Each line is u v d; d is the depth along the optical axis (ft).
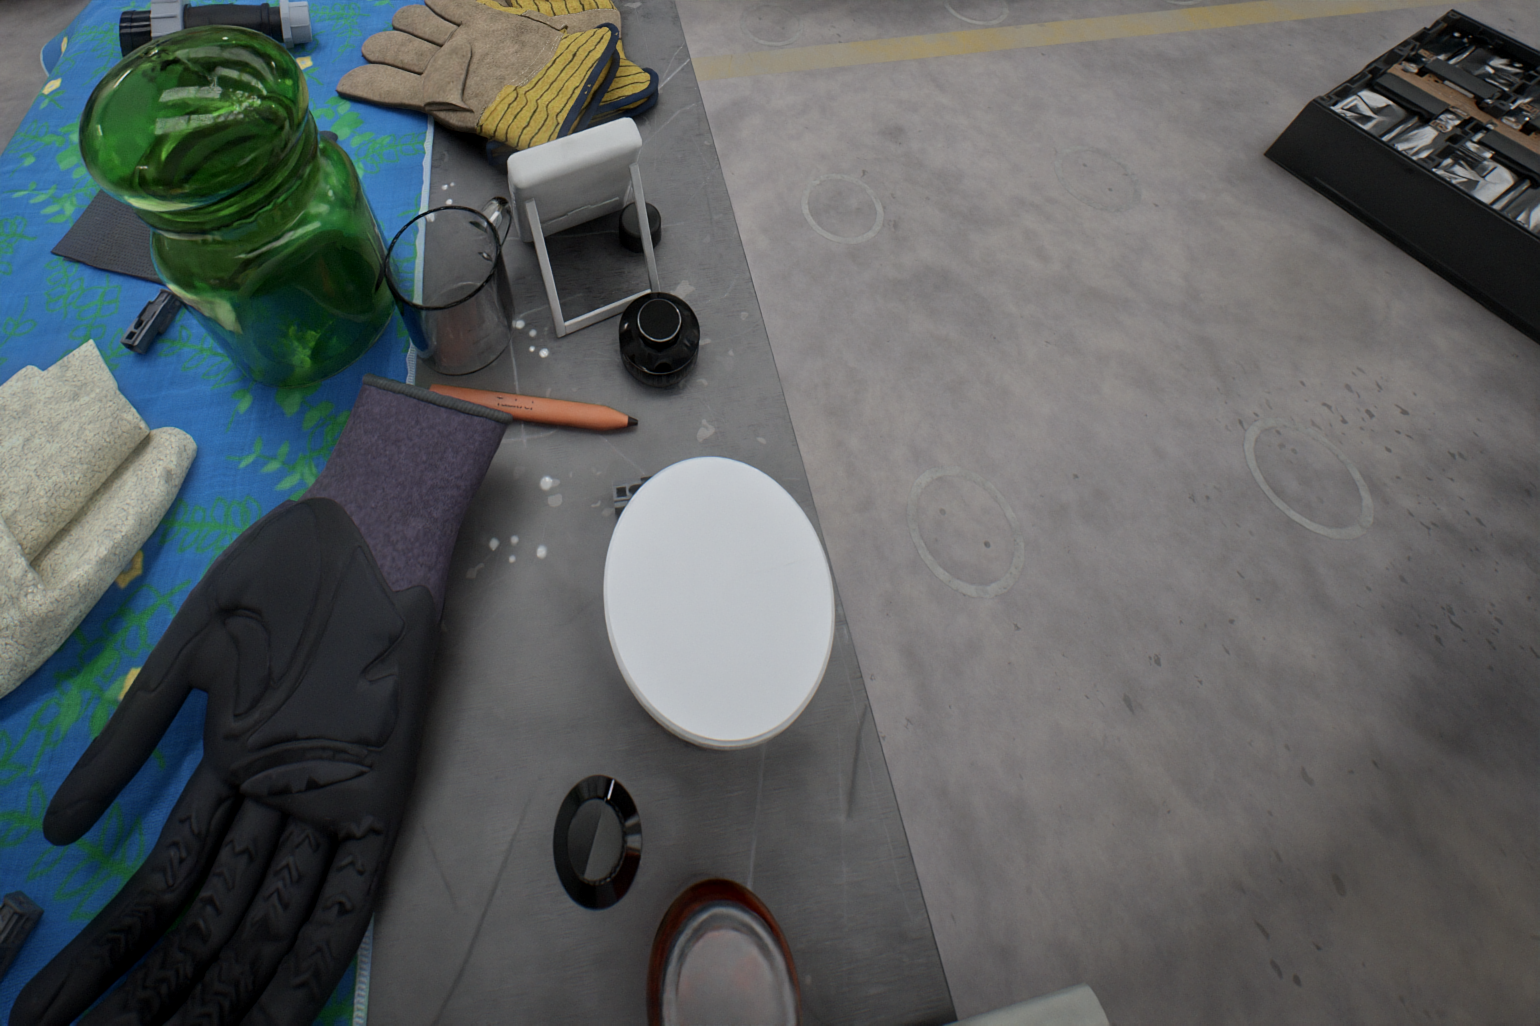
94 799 0.998
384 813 1.001
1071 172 4.677
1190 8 5.787
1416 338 3.875
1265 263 4.201
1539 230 3.831
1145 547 3.232
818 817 1.048
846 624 1.205
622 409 1.454
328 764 1.007
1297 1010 2.336
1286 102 5.069
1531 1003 2.338
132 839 1.042
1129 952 2.426
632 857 1.019
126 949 0.917
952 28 5.671
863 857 1.020
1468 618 3.034
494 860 1.024
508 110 1.821
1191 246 4.287
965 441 3.554
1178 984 2.377
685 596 0.975
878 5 5.882
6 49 5.695
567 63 1.923
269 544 1.141
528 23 2.101
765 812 1.053
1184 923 2.468
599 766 1.090
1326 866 2.553
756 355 1.527
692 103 2.035
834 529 3.302
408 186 1.844
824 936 0.970
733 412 1.446
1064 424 3.601
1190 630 3.023
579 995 0.939
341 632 1.068
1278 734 2.795
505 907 0.993
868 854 1.022
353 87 2.046
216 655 1.089
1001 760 2.757
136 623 1.219
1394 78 4.573
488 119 1.823
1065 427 3.591
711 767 1.087
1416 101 4.434
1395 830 2.611
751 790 1.069
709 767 1.087
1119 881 2.537
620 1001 0.935
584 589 1.245
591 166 1.431
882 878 1.006
